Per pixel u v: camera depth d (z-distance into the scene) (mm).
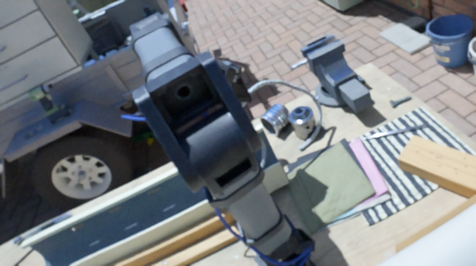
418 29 2600
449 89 2001
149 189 758
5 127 1902
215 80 337
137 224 765
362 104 797
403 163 663
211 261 657
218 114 354
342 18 3157
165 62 369
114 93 2045
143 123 2798
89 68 1906
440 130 728
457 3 2217
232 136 340
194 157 330
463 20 2136
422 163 639
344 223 635
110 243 747
